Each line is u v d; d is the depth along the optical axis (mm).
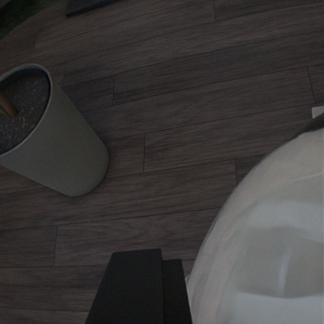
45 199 1486
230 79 1402
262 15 1473
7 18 955
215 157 1299
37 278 1356
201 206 1247
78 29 1845
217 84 1414
